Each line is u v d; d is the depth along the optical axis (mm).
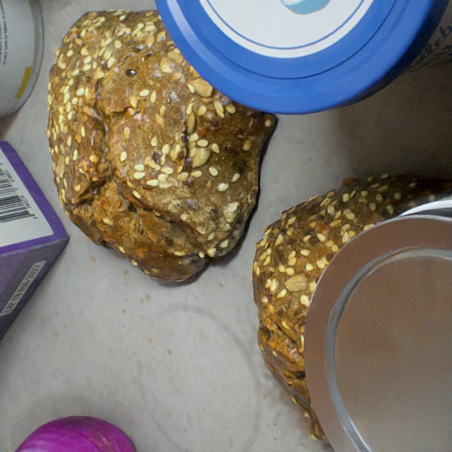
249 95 282
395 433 243
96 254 506
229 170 424
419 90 377
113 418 520
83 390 531
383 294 238
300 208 395
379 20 253
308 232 379
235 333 456
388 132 389
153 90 418
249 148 420
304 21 268
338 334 249
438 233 225
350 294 247
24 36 495
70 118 439
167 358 487
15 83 503
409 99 380
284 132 420
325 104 267
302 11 268
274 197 429
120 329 504
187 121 414
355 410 249
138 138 422
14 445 581
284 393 444
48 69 505
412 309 234
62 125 443
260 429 457
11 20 488
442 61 300
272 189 429
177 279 463
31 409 564
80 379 531
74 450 483
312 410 413
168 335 484
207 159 420
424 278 231
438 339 231
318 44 266
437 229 225
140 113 421
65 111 442
